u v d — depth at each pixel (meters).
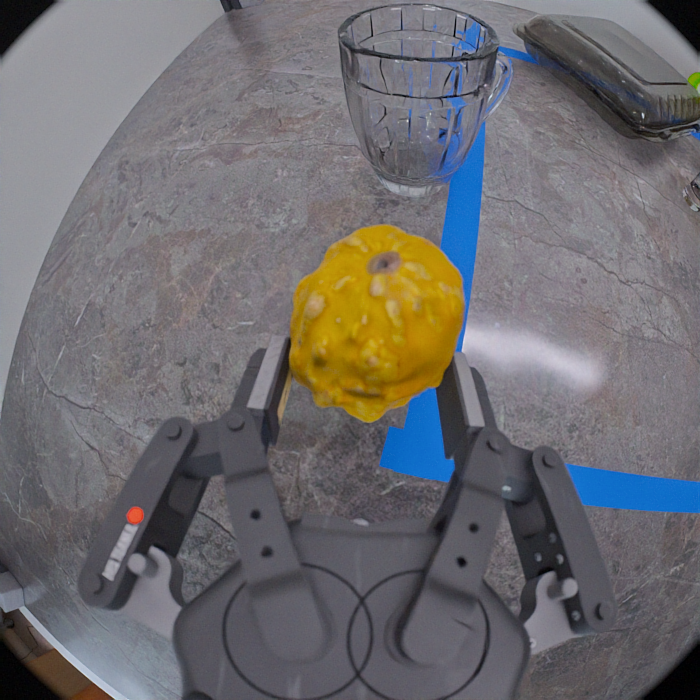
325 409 0.207
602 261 0.203
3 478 0.232
